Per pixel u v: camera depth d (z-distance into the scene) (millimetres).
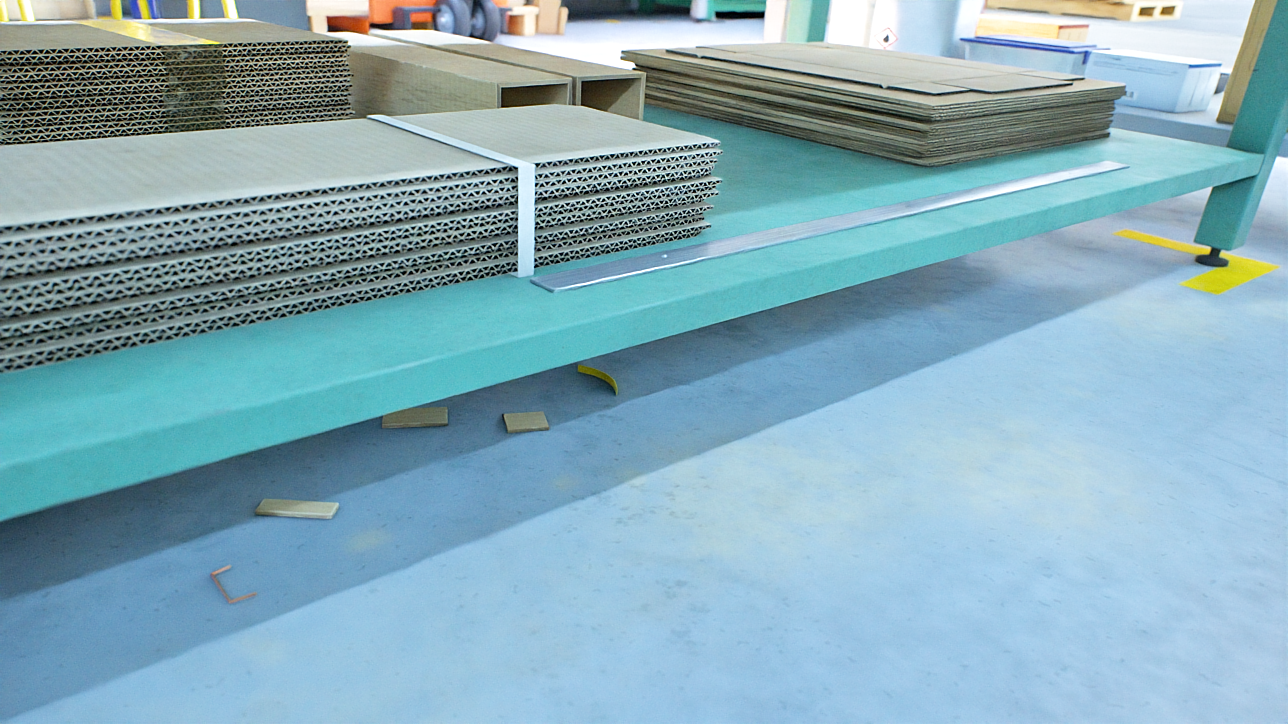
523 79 951
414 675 537
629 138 738
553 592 610
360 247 582
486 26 3286
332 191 561
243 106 899
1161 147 1263
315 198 554
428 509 689
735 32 4381
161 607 578
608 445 789
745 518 700
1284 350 1068
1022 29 1952
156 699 511
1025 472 784
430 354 535
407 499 700
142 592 590
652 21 4655
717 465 768
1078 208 969
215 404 467
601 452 778
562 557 645
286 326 560
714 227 800
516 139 712
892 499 735
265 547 638
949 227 839
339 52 952
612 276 664
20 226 466
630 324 619
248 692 519
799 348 999
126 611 573
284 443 764
